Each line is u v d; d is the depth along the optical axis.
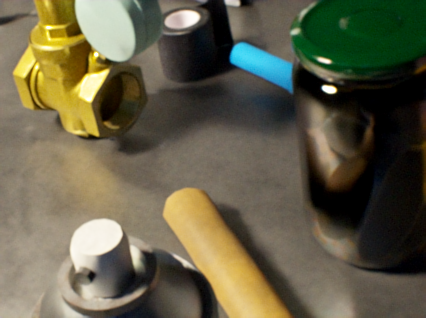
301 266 0.483
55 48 0.582
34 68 0.634
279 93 0.641
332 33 0.409
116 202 0.571
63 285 0.249
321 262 0.483
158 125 0.640
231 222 0.528
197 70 0.675
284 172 0.559
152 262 0.249
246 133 0.606
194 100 0.659
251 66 0.653
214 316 0.254
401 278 0.460
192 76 0.678
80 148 0.636
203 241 0.484
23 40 0.817
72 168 0.616
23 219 0.577
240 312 0.435
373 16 0.414
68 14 0.582
